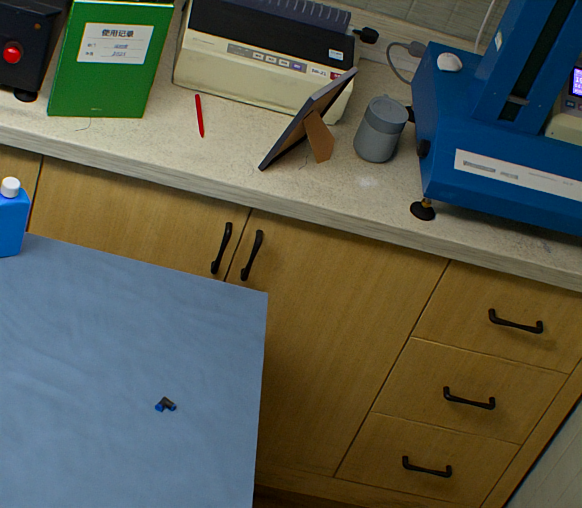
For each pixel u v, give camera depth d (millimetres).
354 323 2748
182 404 2304
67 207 2558
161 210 2555
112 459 2170
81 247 2509
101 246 2624
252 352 2447
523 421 2944
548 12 2388
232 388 2367
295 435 2999
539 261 2587
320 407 2931
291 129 2433
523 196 2533
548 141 2585
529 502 3042
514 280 2651
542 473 3012
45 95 2492
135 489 2140
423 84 2691
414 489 3123
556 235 2668
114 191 2527
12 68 2403
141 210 2557
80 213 2567
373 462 3057
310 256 2624
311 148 2625
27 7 2313
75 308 2390
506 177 2534
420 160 2588
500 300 2690
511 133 2565
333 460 3056
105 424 2219
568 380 2848
